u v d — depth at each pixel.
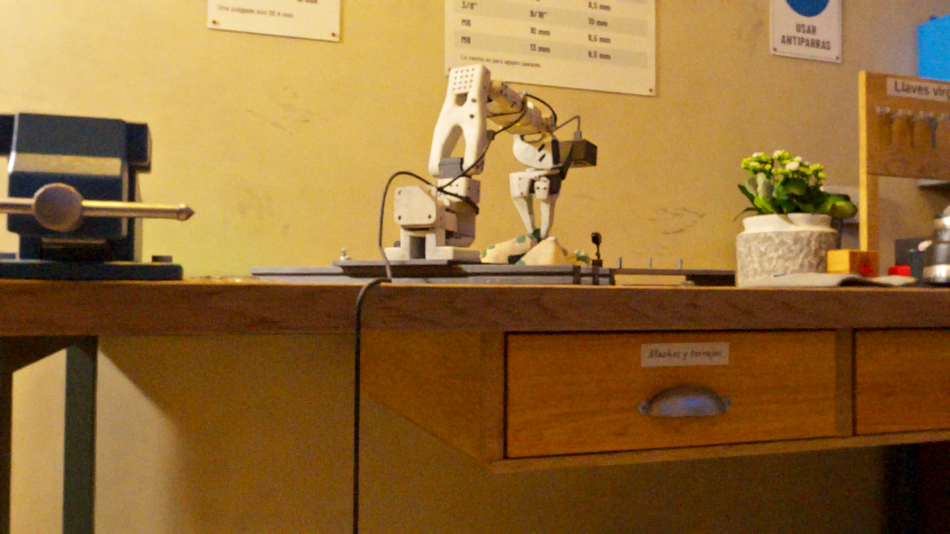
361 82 1.376
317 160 1.348
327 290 0.652
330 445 1.342
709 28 1.607
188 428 1.271
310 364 1.335
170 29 1.278
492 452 0.736
